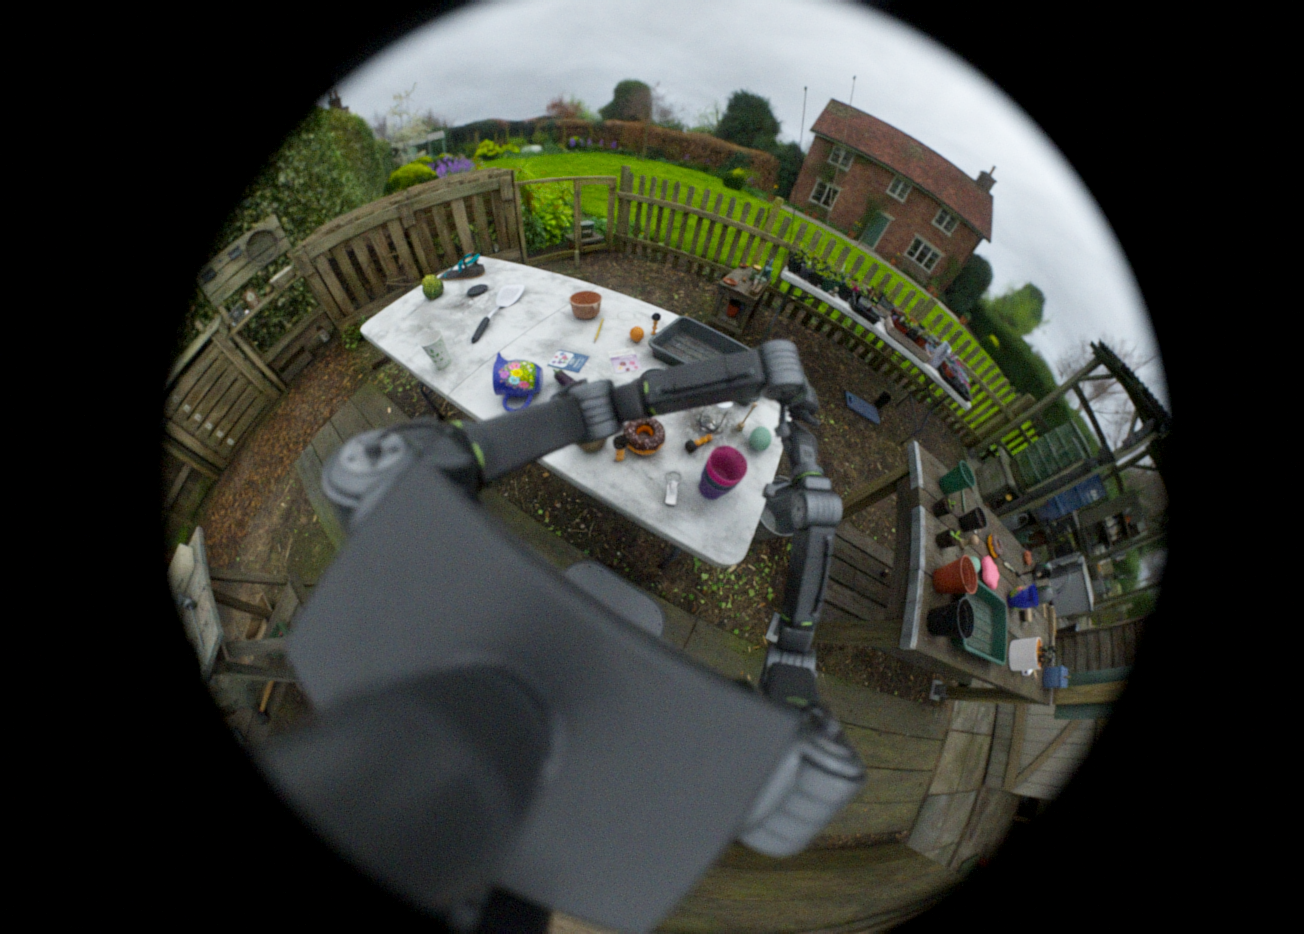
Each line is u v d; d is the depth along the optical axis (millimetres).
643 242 2562
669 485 619
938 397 2267
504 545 117
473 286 885
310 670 56
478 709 52
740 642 1133
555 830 57
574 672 97
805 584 387
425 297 848
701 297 2482
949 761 763
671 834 63
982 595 530
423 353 694
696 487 633
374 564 95
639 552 1266
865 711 991
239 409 740
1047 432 1413
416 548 105
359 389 1370
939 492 719
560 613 108
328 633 70
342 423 1218
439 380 653
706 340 893
